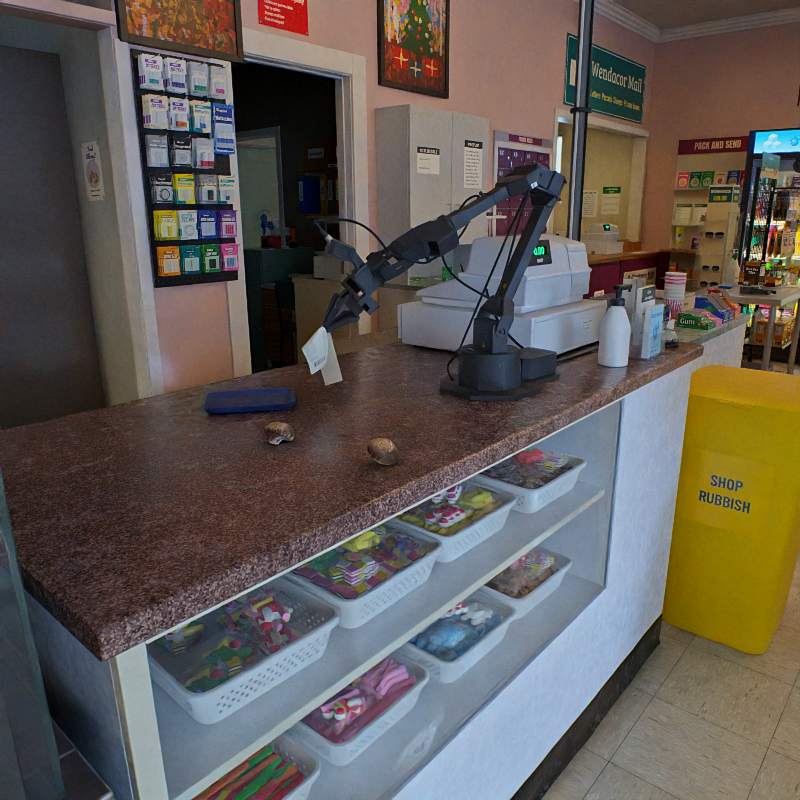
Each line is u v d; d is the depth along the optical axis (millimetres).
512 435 1074
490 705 1226
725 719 1742
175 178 2897
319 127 5643
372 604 1033
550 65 5158
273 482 888
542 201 1285
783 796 1504
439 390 1343
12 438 1065
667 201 6832
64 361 3702
